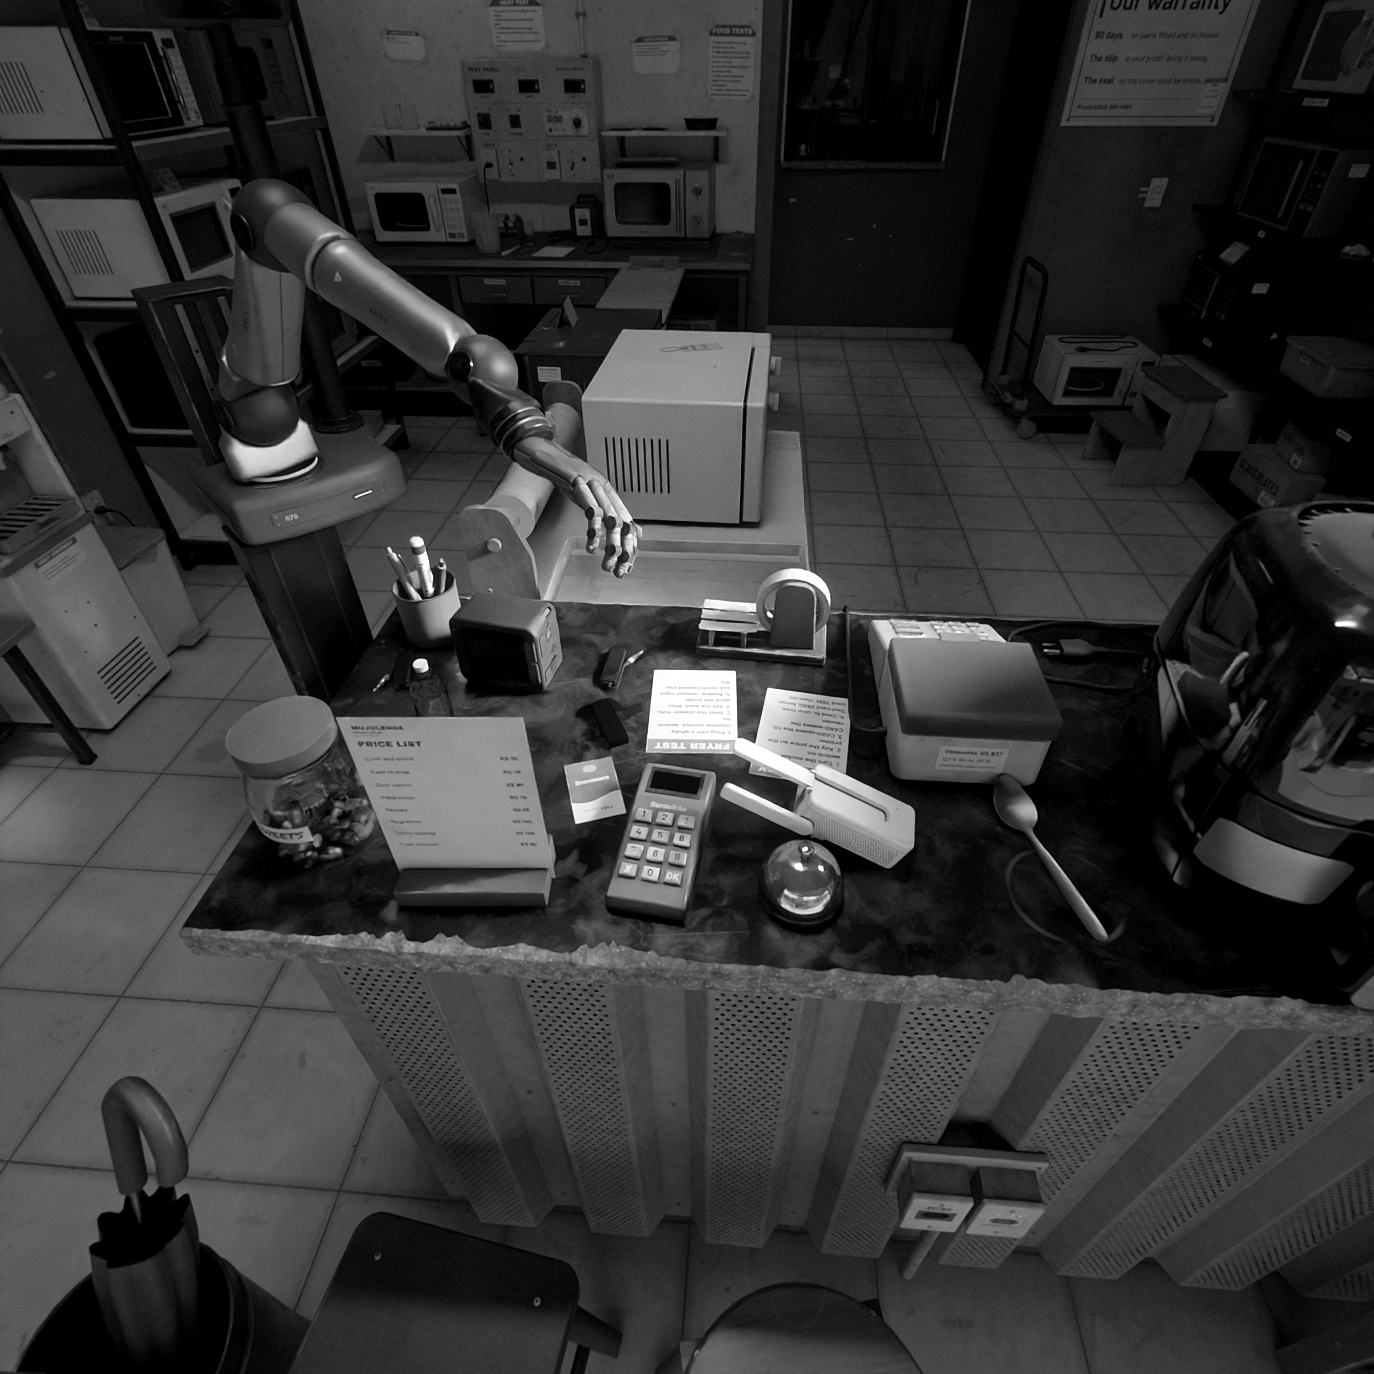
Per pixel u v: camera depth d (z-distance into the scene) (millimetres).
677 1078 989
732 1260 1305
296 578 1471
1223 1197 1102
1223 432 3597
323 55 3602
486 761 635
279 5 1023
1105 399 3872
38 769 2204
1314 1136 952
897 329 5347
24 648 2109
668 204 3493
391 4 3466
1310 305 3349
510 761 635
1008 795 808
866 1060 877
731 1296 1268
